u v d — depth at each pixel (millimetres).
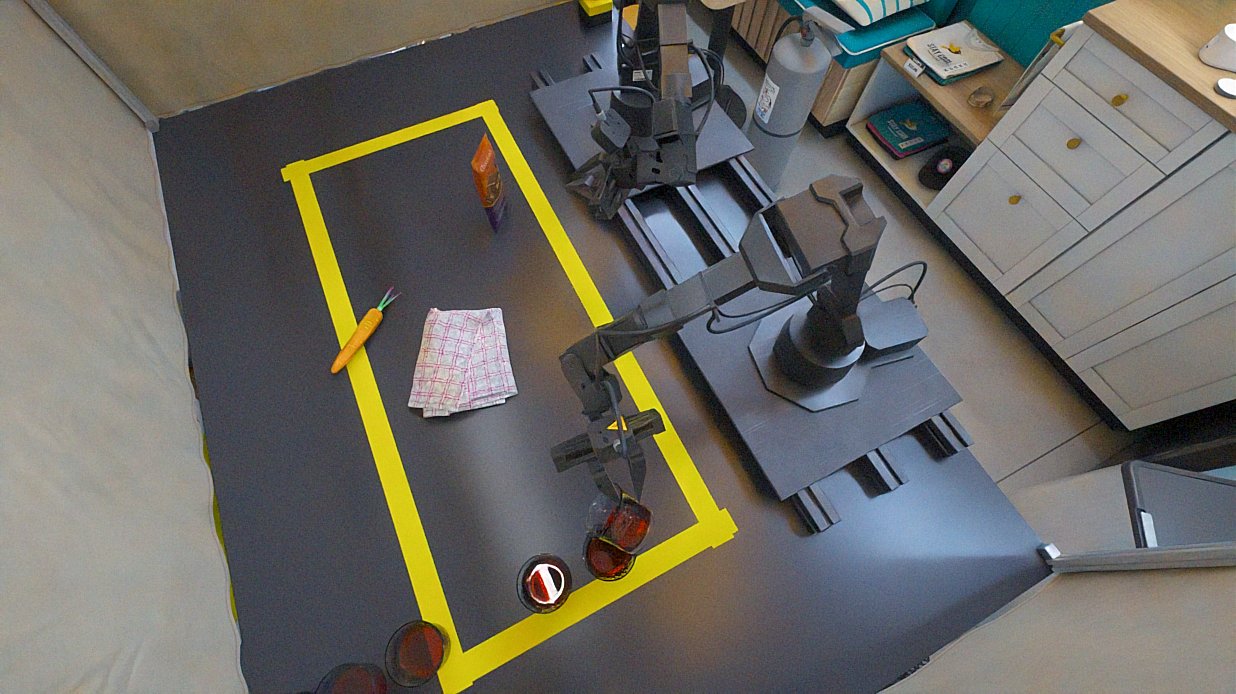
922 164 2197
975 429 1815
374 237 1065
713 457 880
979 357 1935
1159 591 621
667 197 1120
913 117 2244
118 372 762
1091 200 1552
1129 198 1460
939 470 876
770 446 842
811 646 763
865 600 790
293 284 1014
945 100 1856
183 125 1191
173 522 741
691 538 824
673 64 747
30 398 607
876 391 885
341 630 763
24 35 893
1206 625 522
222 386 922
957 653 732
